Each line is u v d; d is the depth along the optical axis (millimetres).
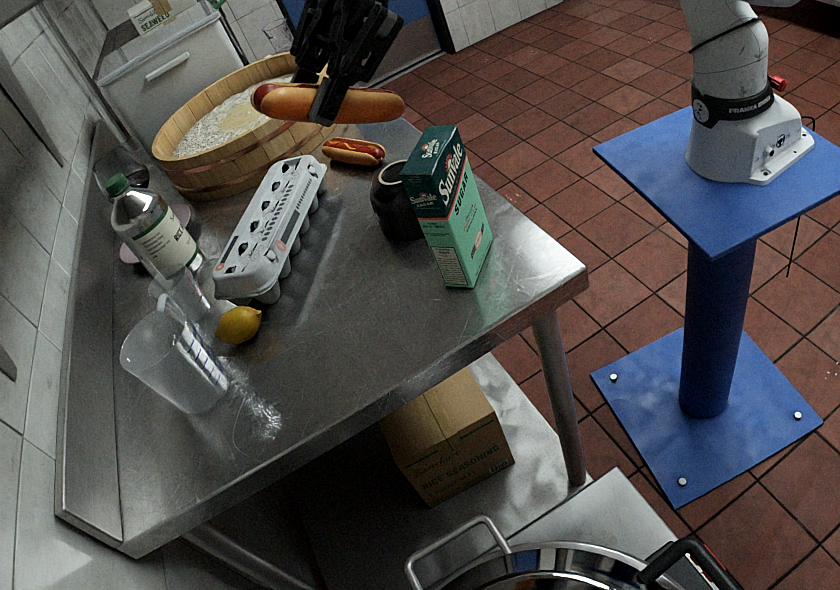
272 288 763
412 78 3233
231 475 604
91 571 527
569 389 848
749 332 1430
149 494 620
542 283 649
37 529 486
